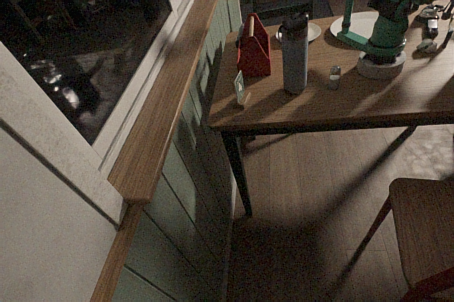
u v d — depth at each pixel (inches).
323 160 63.43
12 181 11.30
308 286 46.28
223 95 39.31
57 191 13.52
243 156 69.42
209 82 43.51
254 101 36.87
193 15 39.47
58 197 13.57
